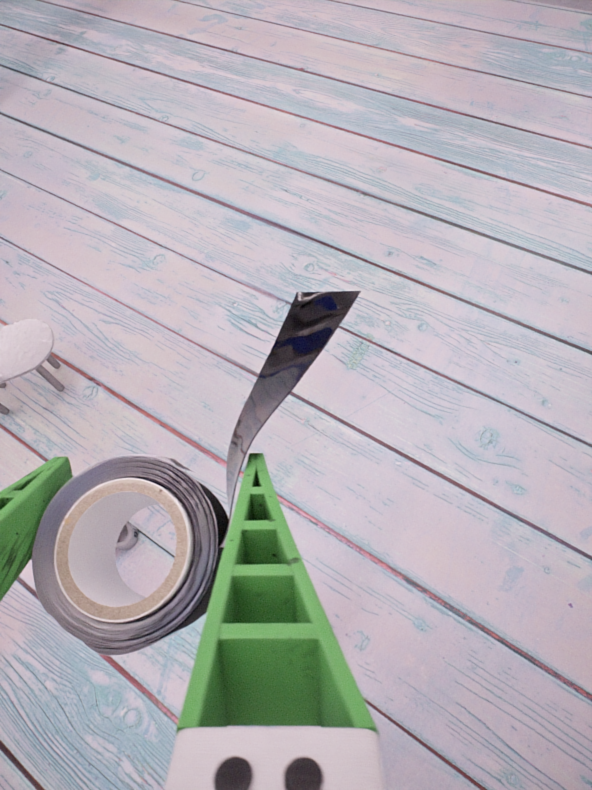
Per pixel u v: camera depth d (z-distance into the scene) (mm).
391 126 528
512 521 331
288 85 584
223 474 371
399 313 418
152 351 431
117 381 421
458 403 374
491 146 496
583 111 503
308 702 82
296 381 141
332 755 60
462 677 294
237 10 676
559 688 286
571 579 311
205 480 370
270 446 376
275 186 507
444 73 559
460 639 303
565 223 440
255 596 93
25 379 433
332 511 348
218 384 407
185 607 119
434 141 510
